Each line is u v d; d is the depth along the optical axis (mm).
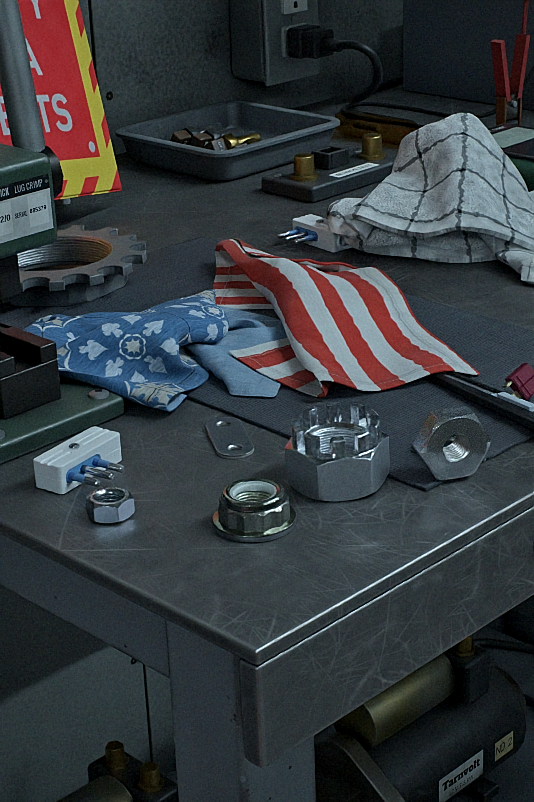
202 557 723
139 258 1070
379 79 1469
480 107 1554
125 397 879
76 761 1612
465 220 1073
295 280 982
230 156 1307
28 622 1515
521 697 1643
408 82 1630
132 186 1330
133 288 1076
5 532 765
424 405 870
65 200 1281
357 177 1288
